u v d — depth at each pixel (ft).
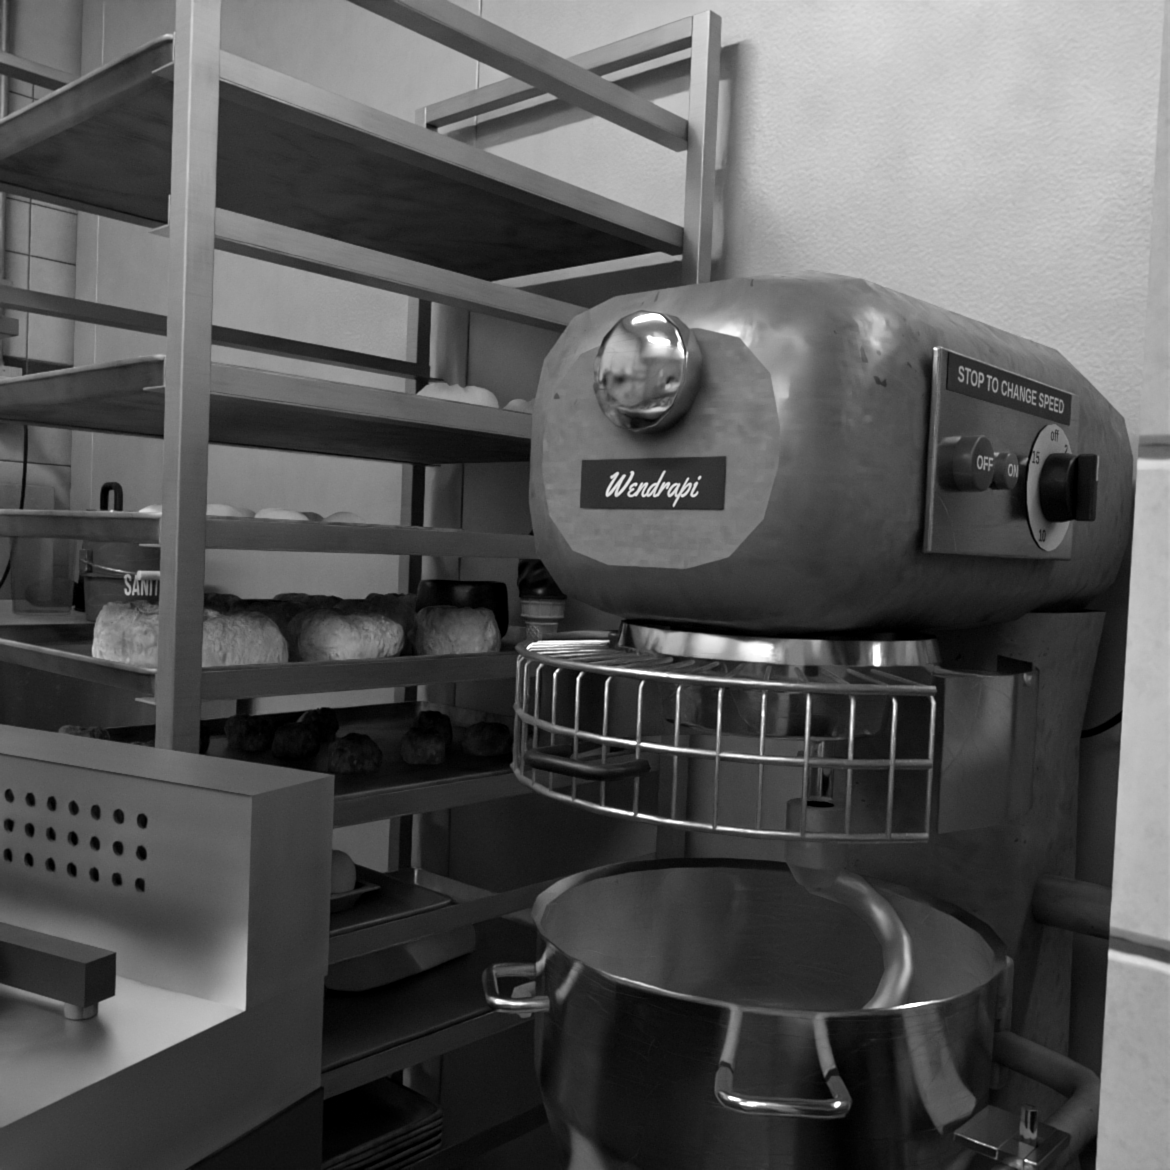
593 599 2.460
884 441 2.147
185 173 2.861
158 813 1.290
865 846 3.203
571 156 5.075
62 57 8.120
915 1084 2.245
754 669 2.325
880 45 4.093
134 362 3.033
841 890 2.598
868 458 2.124
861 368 2.114
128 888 1.311
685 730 3.221
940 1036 2.264
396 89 5.874
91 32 8.102
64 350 8.243
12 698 5.676
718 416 2.189
